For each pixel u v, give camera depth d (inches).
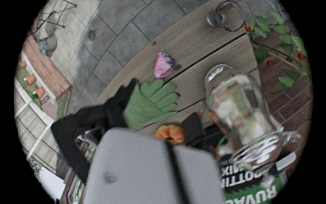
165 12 30.83
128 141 2.03
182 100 11.77
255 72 8.40
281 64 15.67
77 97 63.60
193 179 2.01
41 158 58.75
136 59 9.43
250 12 23.70
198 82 10.20
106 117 2.64
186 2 27.48
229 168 7.90
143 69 10.01
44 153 66.07
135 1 28.39
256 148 2.91
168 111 12.72
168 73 9.17
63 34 34.97
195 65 9.20
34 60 32.41
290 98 10.84
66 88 52.32
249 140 3.42
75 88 58.27
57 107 75.51
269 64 13.38
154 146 2.31
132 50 41.20
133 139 2.15
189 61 9.04
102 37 37.74
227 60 8.37
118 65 45.97
